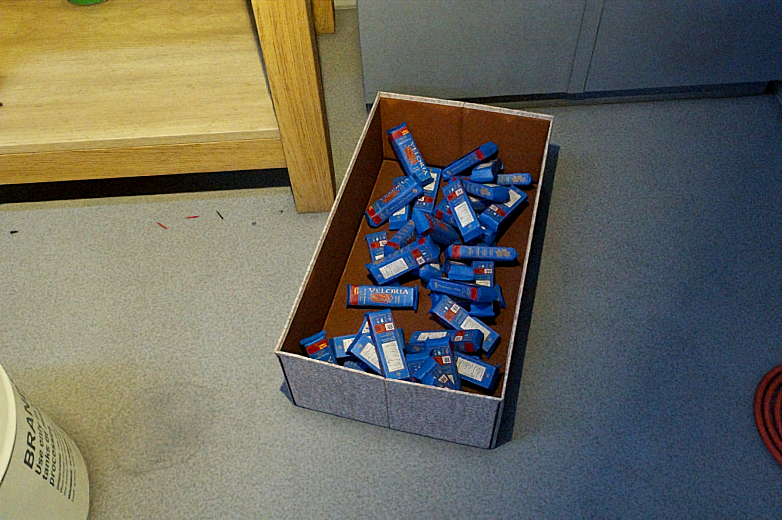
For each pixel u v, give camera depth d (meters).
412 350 1.081
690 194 1.275
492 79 1.321
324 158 1.167
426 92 1.338
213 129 1.127
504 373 0.993
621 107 1.416
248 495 0.977
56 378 1.094
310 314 1.045
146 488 0.987
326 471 0.994
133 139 1.124
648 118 1.395
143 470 1.003
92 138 1.123
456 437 0.994
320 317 1.104
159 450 1.020
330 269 1.111
